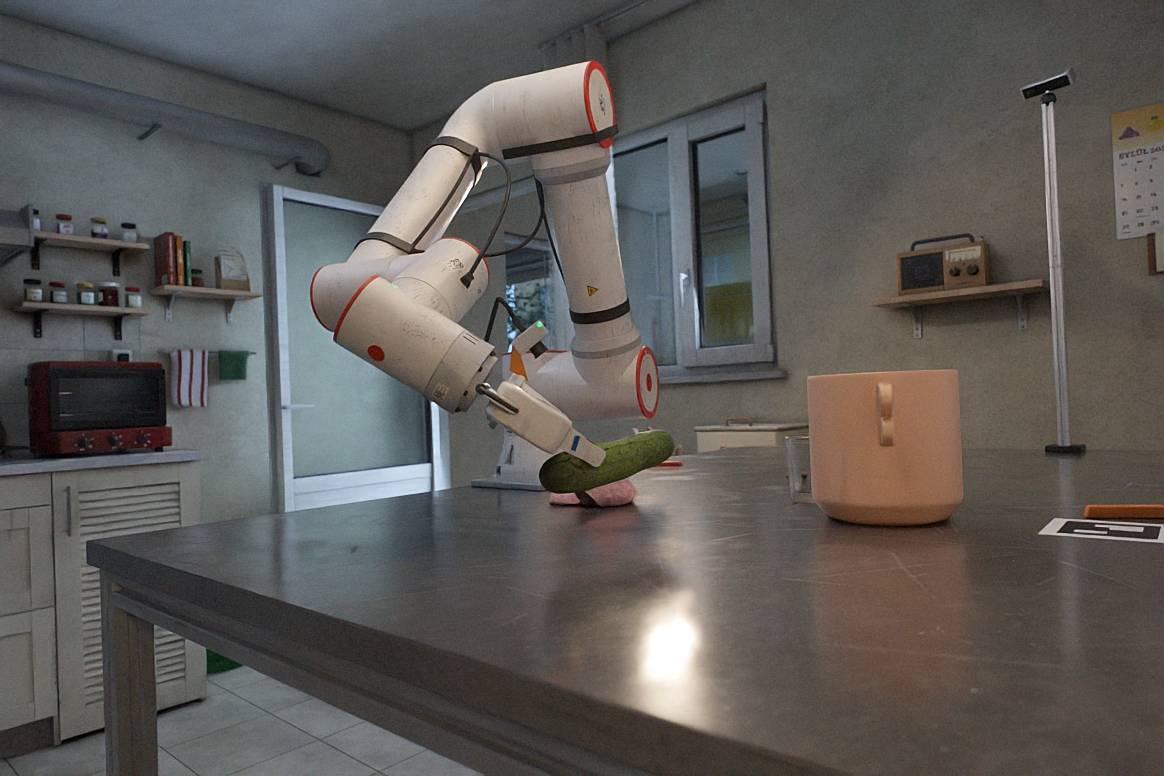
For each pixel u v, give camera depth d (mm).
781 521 802
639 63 3088
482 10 2901
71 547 2404
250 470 3416
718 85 2841
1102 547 616
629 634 438
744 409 2791
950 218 2303
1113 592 484
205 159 3321
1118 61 2016
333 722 2466
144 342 3110
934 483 729
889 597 494
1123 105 2010
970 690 338
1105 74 2035
